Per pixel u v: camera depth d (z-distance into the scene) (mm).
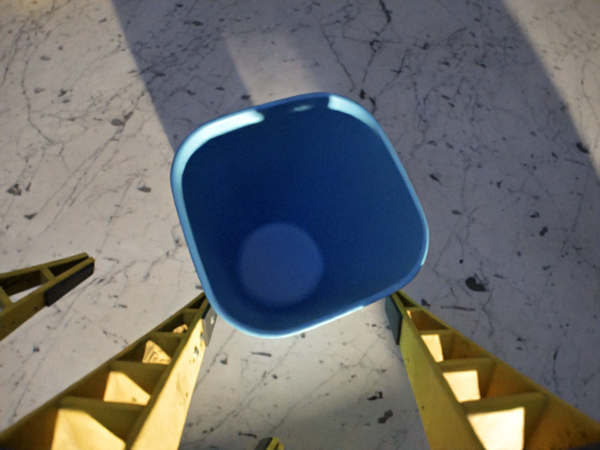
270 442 100
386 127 226
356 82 233
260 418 170
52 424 61
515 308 204
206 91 216
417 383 86
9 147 189
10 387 154
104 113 203
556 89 263
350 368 183
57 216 183
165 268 184
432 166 223
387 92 235
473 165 228
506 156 234
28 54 208
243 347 178
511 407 64
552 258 218
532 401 64
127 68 214
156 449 63
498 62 260
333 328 187
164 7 232
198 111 212
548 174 236
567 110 258
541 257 217
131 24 224
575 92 267
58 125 197
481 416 65
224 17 235
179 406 78
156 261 184
